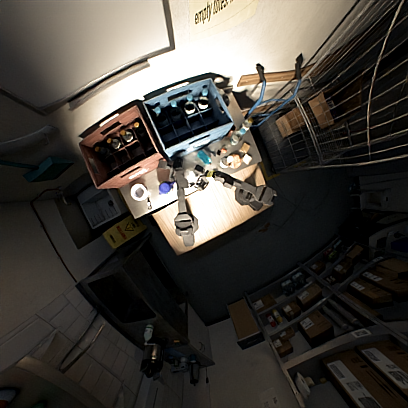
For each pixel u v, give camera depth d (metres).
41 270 0.688
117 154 0.774
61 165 0.625
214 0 0.288
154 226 1.836
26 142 0.399
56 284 0.740
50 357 0.598
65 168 0.702
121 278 1.370
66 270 0.893
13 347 0.546
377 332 0.906
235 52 0.449
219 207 1.156
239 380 1.145
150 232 1.847
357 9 0.544
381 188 1.711
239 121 0.872
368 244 1.537
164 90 0.605
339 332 1.149
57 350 0.617
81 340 0.703
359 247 1.569
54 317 0.645
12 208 0.680
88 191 1.371
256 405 1.006
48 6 0.228
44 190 0.760
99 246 1.479
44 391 0.512
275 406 0.977
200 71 0.547
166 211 1.121
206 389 1.178
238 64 0.549
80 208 1.401
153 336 1.153
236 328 1.686
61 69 0.276
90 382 0.680
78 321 0.744
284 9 0.377
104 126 0.571
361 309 1.009
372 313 1.076
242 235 1.986
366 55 1.080
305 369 0.920
